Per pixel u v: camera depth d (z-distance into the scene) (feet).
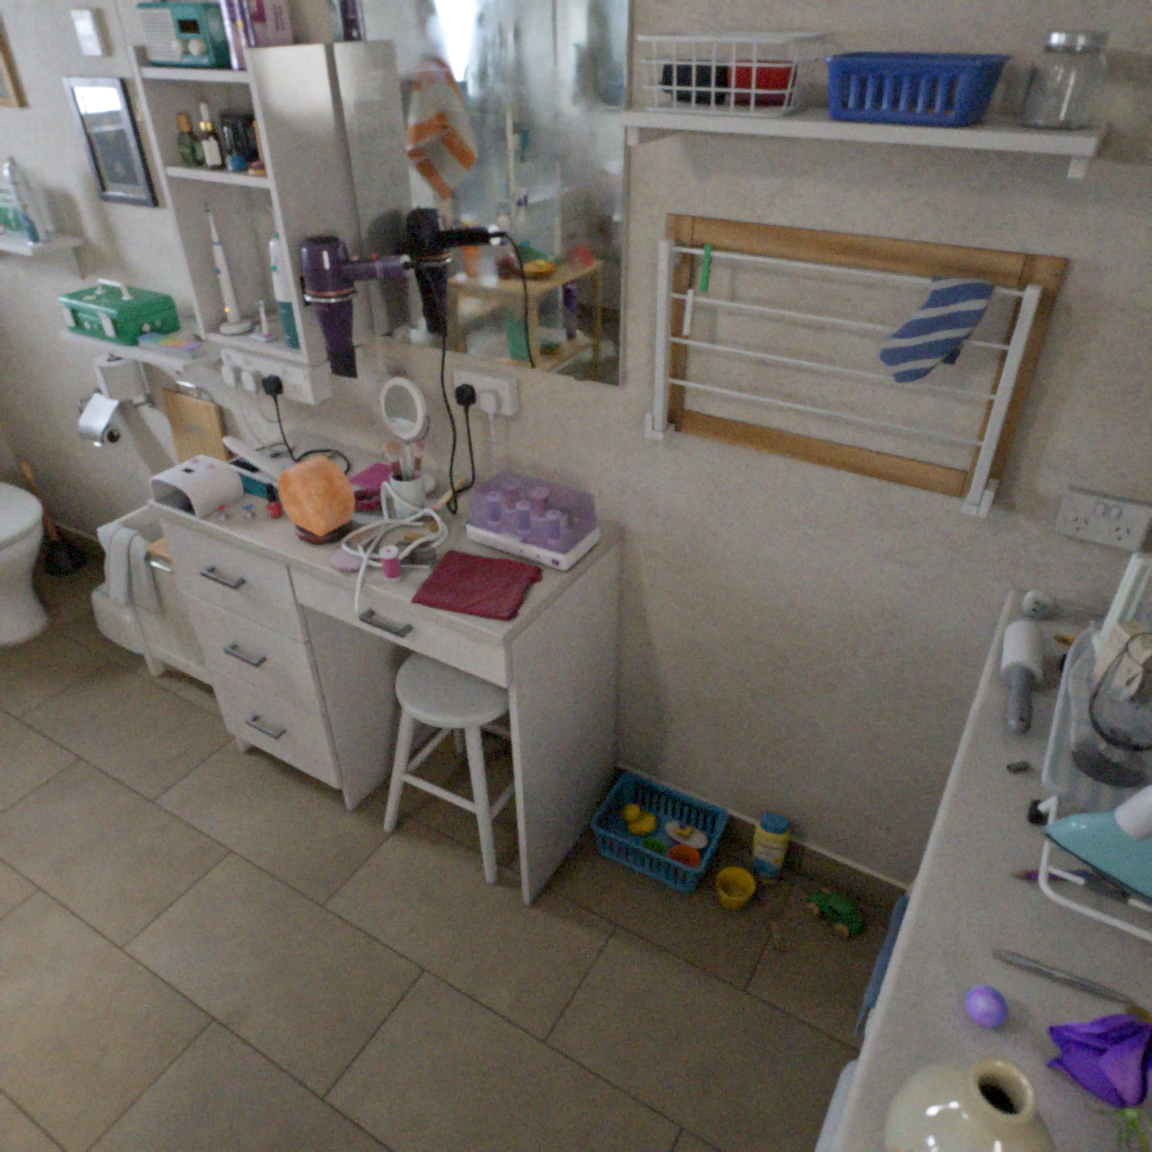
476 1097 5.328
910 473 4.651
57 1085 5.410
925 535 4.819
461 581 5.305
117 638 9.015
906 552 4.928
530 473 6.136
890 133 3.449
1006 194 3.839
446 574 5.357
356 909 6.433
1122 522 4.175
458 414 6.221
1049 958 2.892
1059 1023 2.711
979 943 2.940
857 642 5.397
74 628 9.334
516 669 5.165
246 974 6.012
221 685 7.184
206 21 4.947
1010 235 3.907
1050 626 4.396
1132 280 3.752
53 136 7.061
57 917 6.399
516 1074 5.439
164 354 6.530
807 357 4.673
